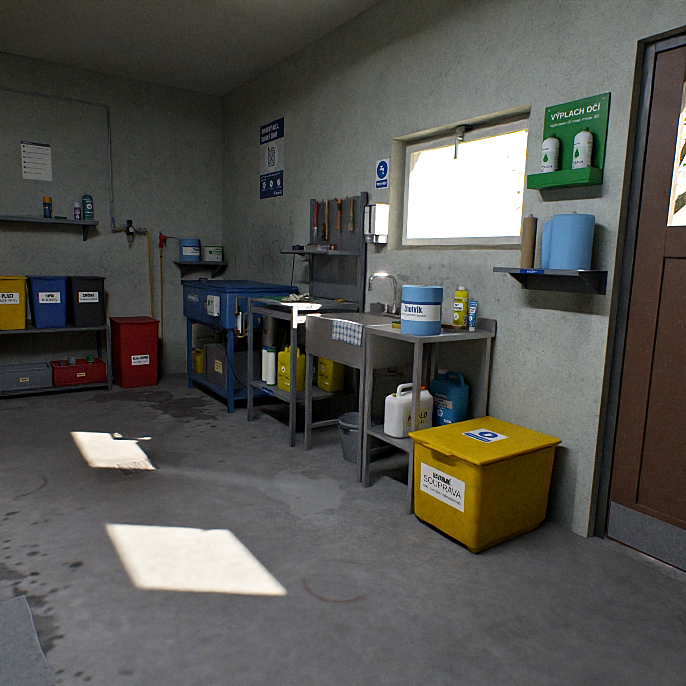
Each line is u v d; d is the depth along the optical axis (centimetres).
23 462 304.5
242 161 504.5
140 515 246.8
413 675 156.0
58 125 459.9
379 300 348.0
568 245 216.2
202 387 489.7
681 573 212.4
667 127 206.1
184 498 265.3
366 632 173.5
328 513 254.0
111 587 193.0
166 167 514.8
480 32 268.5
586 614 185.7
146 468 301.9
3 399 431.6
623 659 164.8
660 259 211.1
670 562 214.9
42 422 376.5
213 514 249.7
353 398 379.0
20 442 335.7
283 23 364.2
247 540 227.7
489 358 271.6
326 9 342.0
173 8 346.8
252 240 497.3
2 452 318.6
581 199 230.0
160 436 354.6
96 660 158.3
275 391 360.5
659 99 207.8
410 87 312.2
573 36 228.4
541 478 237.7
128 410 411.3
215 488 277.7
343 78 365.4
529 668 160.0
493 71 263.4
